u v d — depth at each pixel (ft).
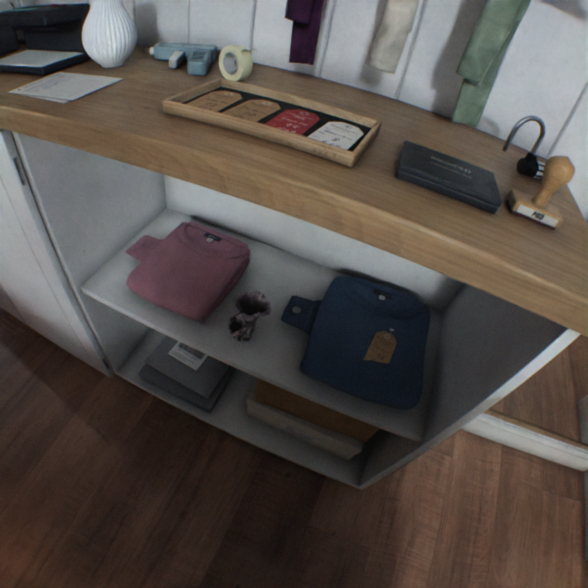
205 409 3.104
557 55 1.282
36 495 2.576
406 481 3.194
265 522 2.808
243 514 2.831
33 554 2.236
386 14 1.159
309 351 2.060
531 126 1.570
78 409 3.213
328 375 1.997
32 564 2.179
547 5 1.153
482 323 1.794
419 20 1.464
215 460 3.130
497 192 1.065
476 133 1.633
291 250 2.828
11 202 1.743
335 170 1.077
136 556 2.435
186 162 1.093
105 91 1.376
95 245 2.331
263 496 2.965
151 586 2.294
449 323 2.386
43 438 2.939
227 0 1.698
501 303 1.640
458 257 0.949
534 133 1.586
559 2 1.119
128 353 3.330
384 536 2.815
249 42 1.849
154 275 2.270
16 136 1.426
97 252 2.380
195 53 1.664
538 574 2.557
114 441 3.077
